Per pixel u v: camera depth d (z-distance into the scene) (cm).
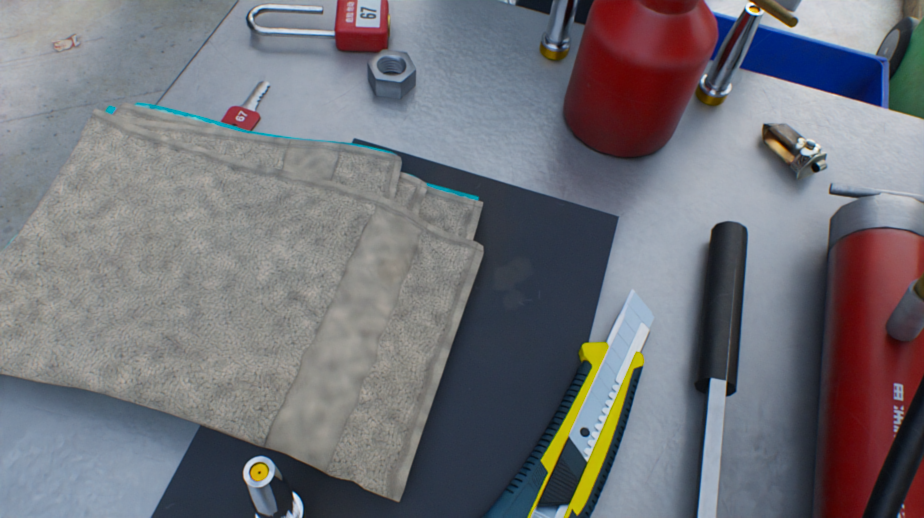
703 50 43.1
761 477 38.6
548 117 51.4
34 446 36.7
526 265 44.1
